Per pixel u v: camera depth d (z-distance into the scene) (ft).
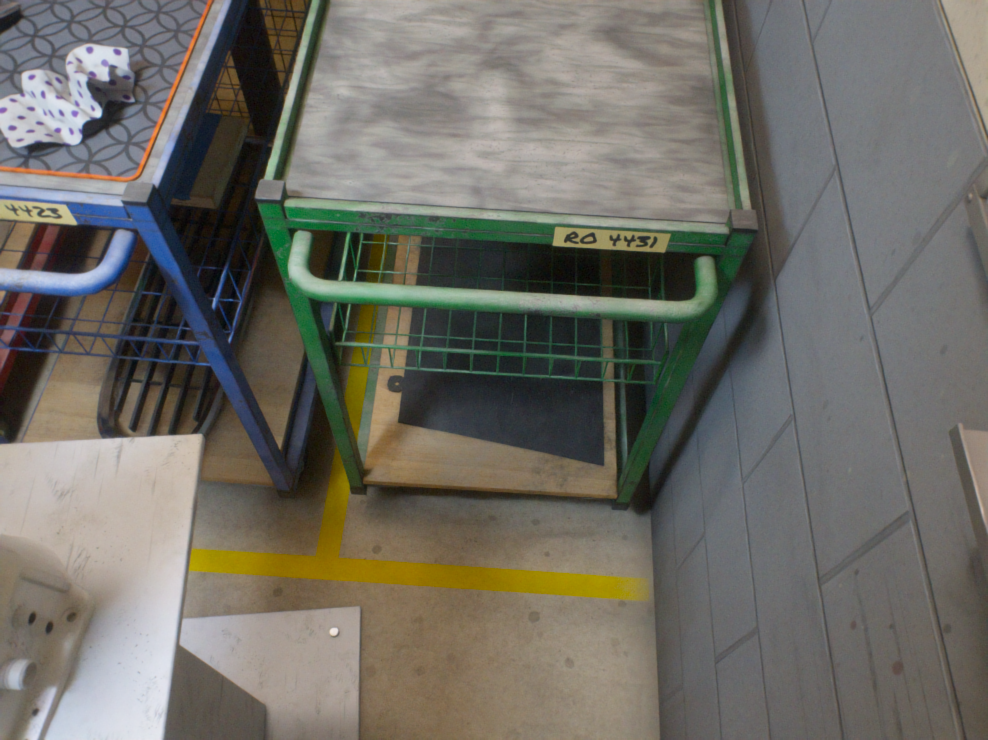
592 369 5.516
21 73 3.255
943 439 2.047
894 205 2.393
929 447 2.109
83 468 2.555
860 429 2.511
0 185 2.972
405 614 5.276
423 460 5.129
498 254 6.004
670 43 3.531
